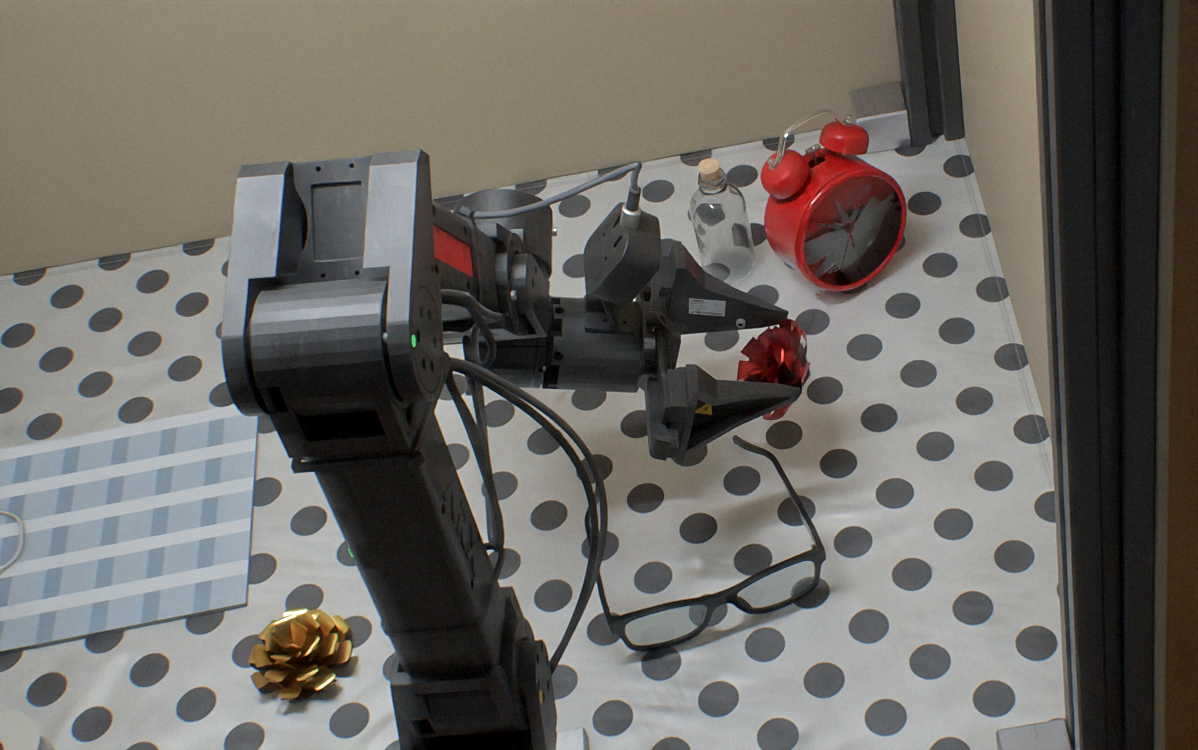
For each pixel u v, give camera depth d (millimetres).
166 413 1431
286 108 1467
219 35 1415
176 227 1537
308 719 1239
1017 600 1228
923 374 1360
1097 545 952
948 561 1254
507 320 1130
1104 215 807
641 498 1321
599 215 1510
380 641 1271
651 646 1234
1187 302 1258
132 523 1360
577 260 1480
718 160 1534
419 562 987
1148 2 720
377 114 1481
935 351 1373
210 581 1317
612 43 1459
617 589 1273
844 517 1288
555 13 1434
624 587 1274
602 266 1174
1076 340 846
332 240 932
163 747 1240
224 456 1390
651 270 1166
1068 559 972
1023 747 1119
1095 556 958
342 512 960
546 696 1101
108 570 1335
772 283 1438
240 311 895
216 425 1411
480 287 1074
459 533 995
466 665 1050
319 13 1411
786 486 1265
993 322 1384
